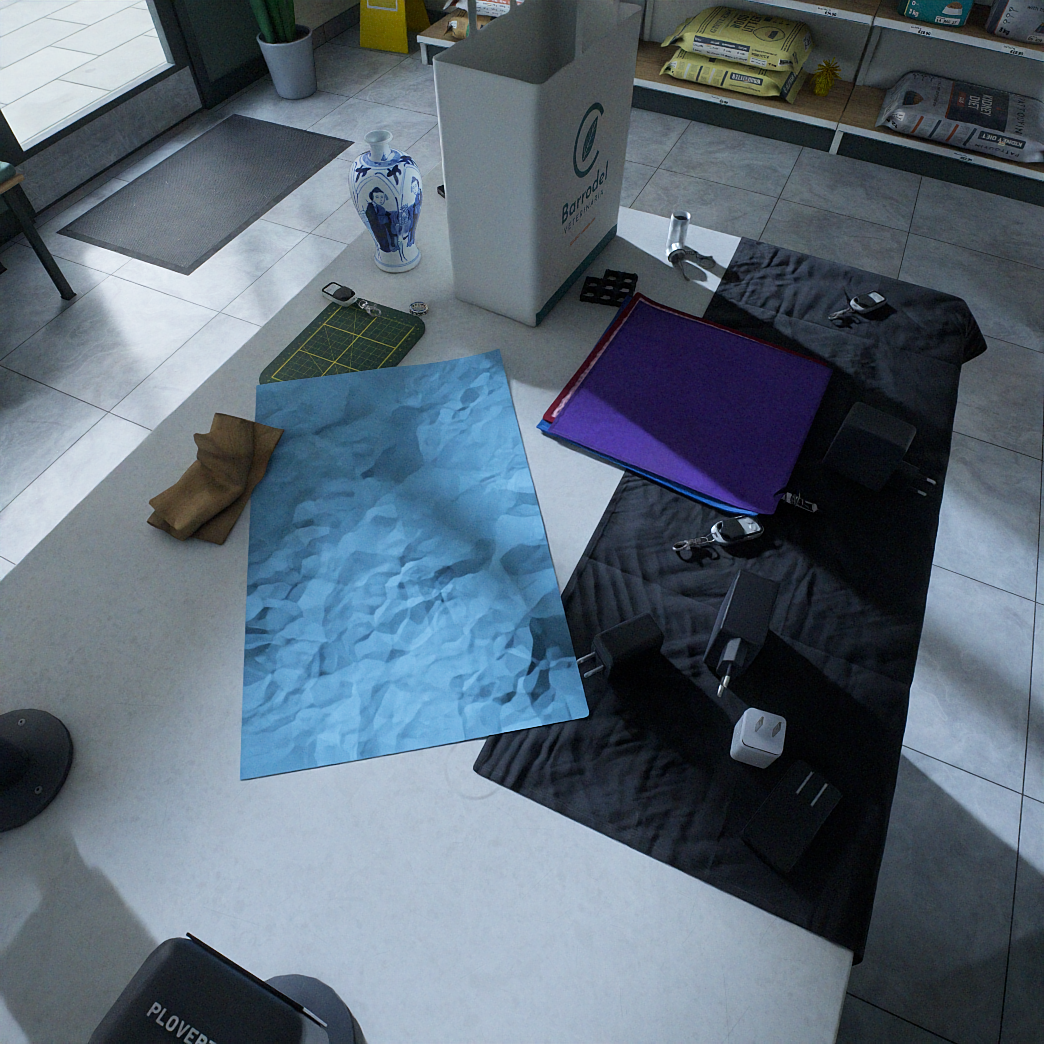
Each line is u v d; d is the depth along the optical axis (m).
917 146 2.696
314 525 0.655
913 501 0.673
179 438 0.720
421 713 0.552
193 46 2.909
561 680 0.567
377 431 0.725
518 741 0.539
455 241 0.782
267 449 0.697
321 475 0.691
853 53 2.911
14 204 2.032
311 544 0.643
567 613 0.603
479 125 0.659
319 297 0.854
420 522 0.658
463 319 0.830
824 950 0.457
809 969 0.450
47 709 0.551
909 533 0.651
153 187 2.712
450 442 0.716
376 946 0.458
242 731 0.542
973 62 2.743
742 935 0.463
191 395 0.756
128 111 2.764
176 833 0.498
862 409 0.655
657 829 0.502
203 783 0.519
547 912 0.471
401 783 0.521
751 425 0.720
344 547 0.641
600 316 0.834
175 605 0.607
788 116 2.827
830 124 2.779
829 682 0.567
